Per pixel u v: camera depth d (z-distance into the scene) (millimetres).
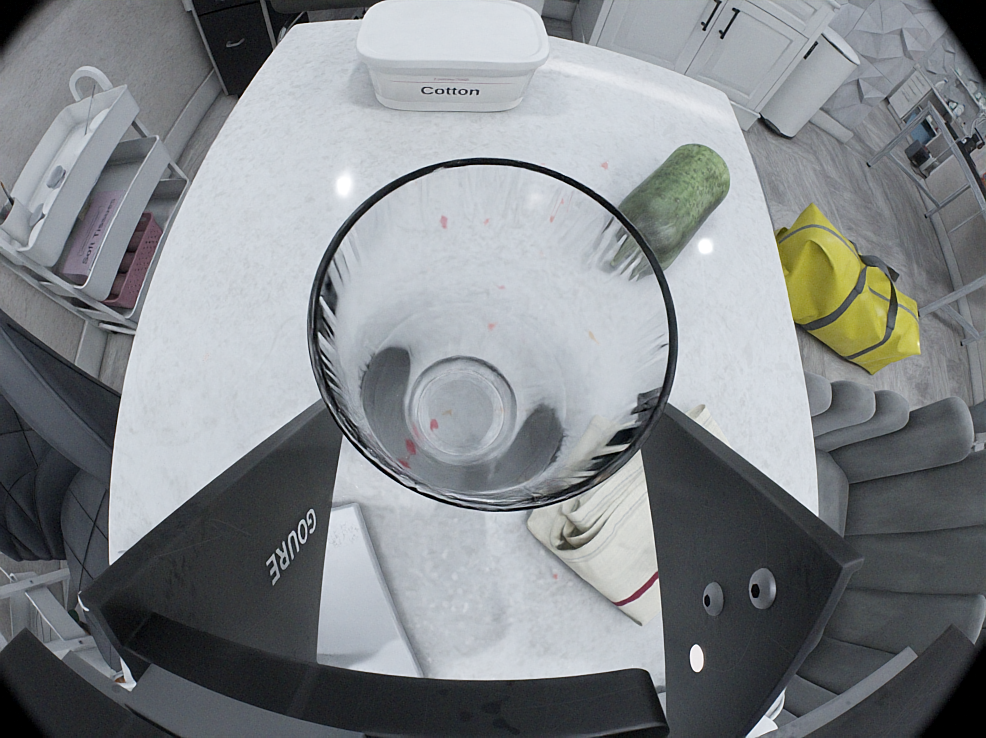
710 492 61
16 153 381
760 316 285
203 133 1151
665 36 1109
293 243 259
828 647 459
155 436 216
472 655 207
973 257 1315
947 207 1523
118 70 629
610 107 324
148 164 657
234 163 271
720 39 1039
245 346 238
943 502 341
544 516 224
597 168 300
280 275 252
